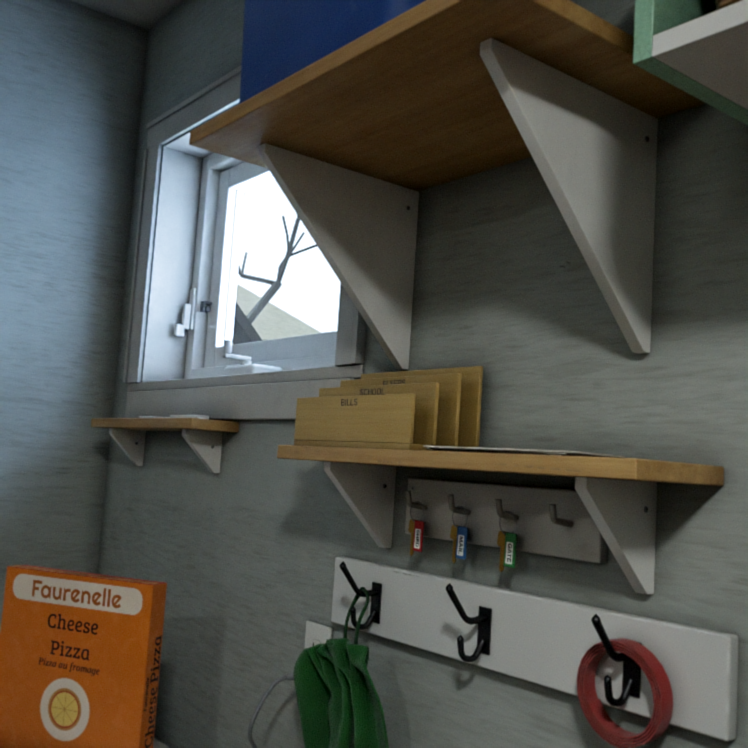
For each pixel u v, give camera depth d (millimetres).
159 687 1839
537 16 818
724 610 899
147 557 1953
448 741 1178
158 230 2122
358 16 959
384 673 1294
